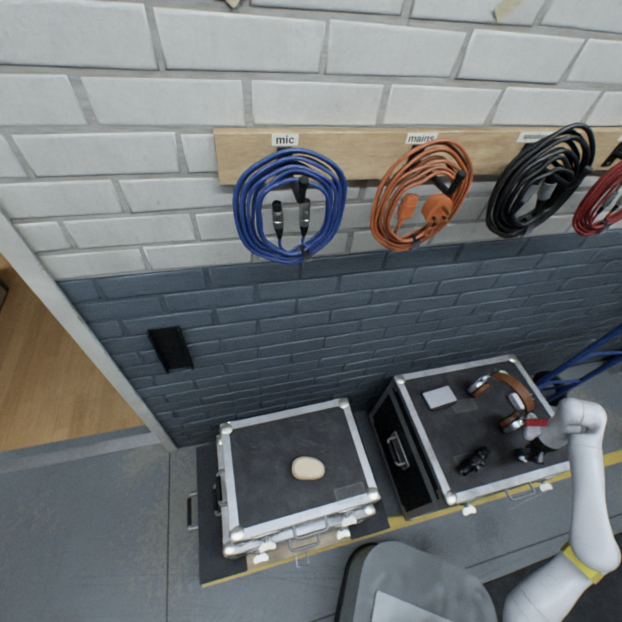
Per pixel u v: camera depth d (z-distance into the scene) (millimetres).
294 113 533
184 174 570
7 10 374
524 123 647
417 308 1104
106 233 620
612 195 731
